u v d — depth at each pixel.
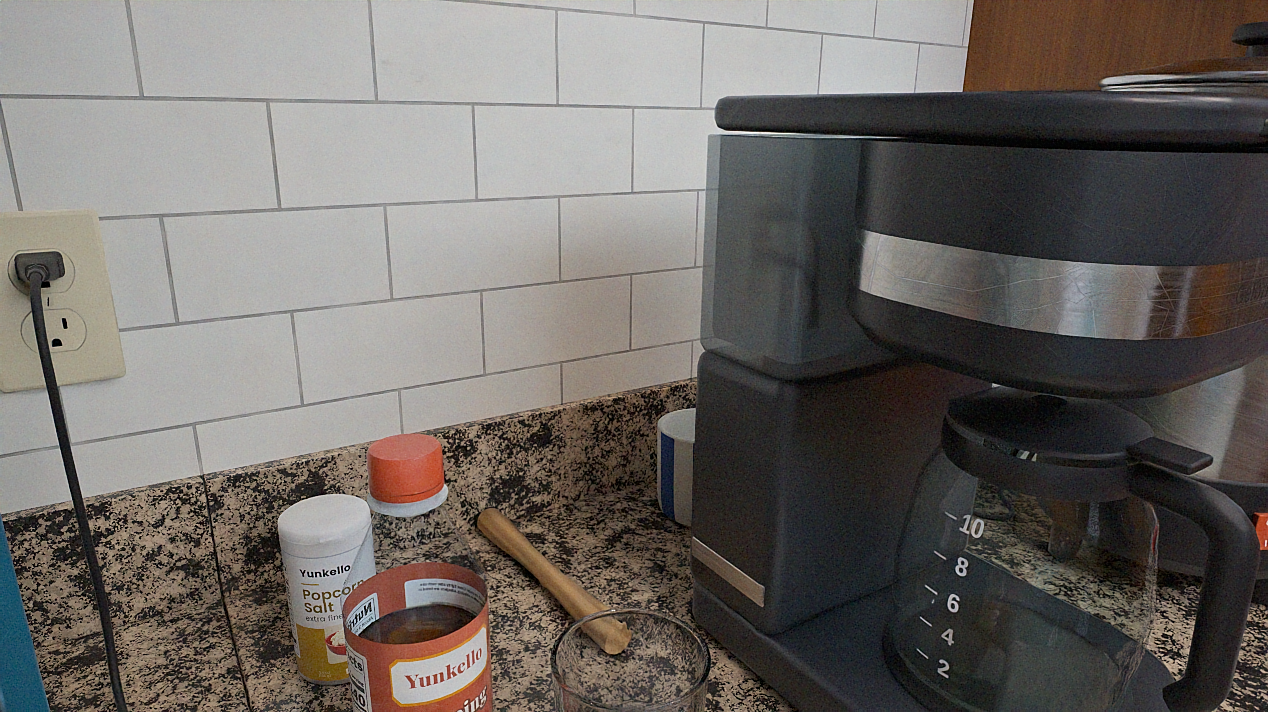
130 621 0.574
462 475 0.692
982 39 0.904
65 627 0.552
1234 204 0.310
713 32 0.729
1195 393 0.558
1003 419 0.416
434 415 0.676
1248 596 0.363
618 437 0.774
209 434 0.582
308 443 0.624
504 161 0.652
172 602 0.587
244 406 0.591
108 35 0.491
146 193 0.523
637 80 0.699
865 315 0.402
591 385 0.756
